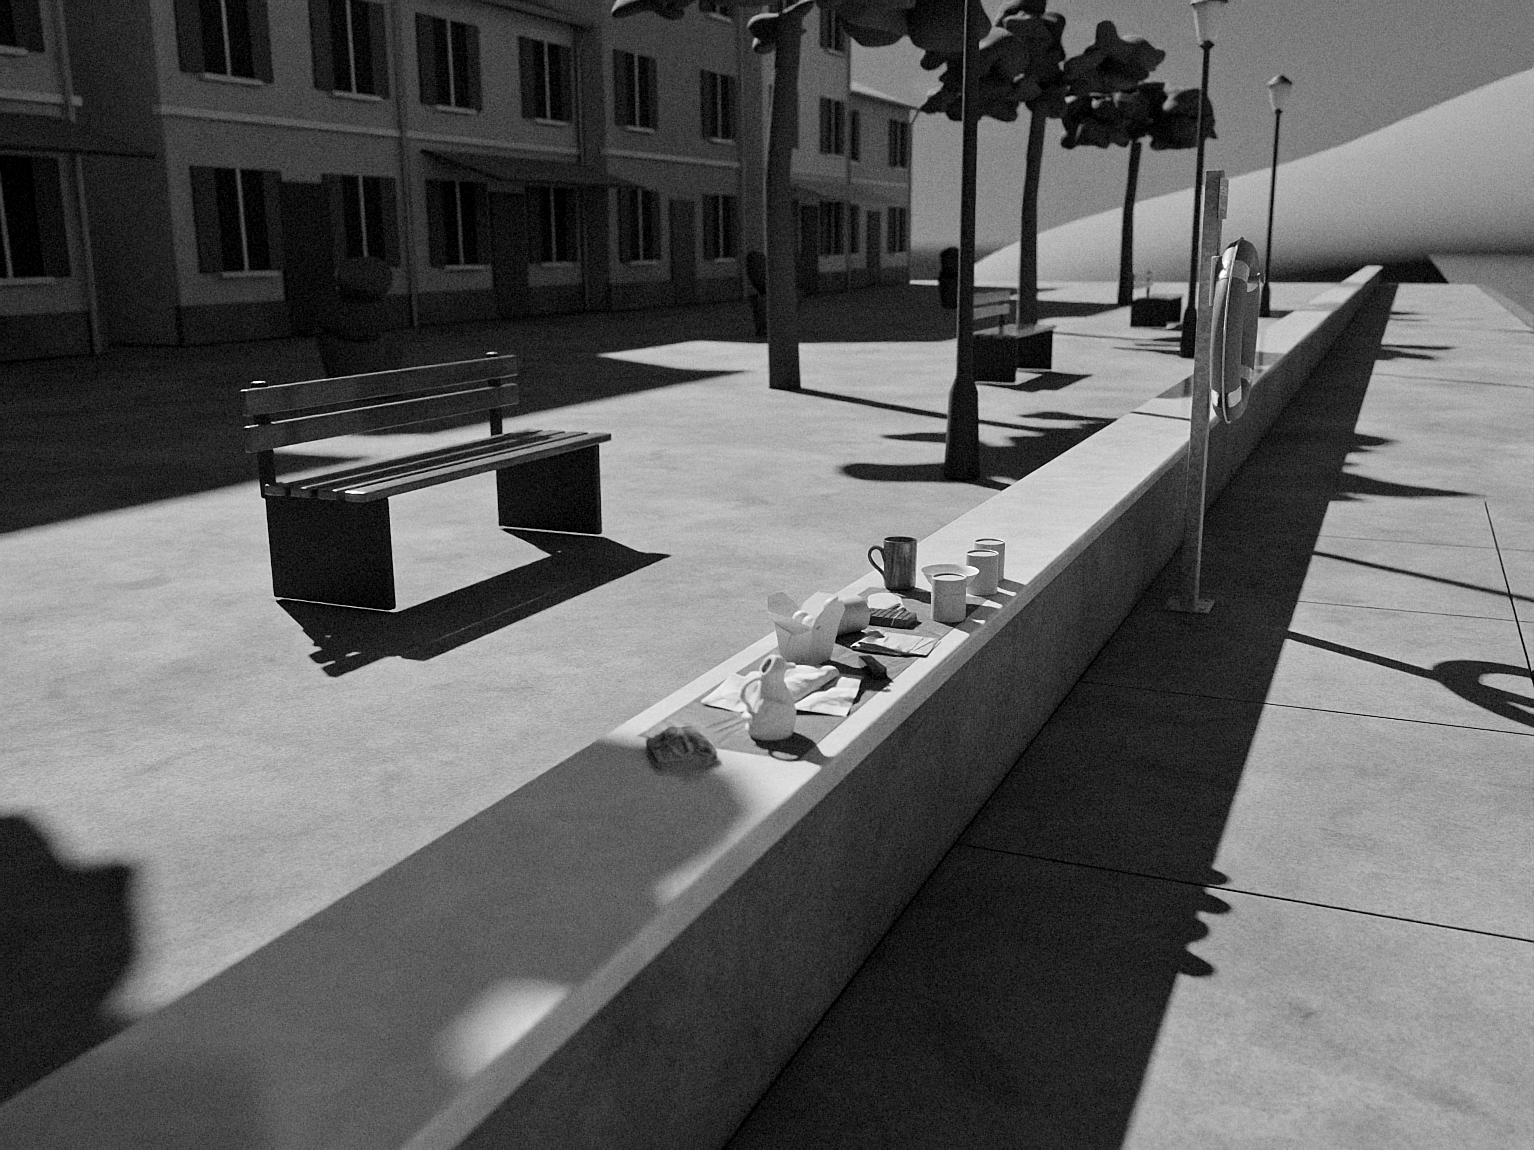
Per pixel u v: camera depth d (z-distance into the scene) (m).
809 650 2.883
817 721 2.571
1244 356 5.316
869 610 3.266
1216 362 4.877
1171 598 5.484
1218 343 4.848
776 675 2.463
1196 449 5.226
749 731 2.479
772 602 2.946
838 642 3.077
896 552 3.501
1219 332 4.838
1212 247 5.055
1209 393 5.182
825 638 2.911
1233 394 4.940
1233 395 4.944
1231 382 4.901
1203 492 5.274
